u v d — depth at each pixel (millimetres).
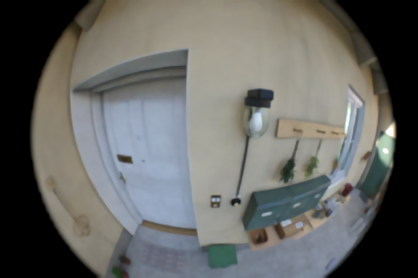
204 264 839
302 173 632
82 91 505
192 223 1392
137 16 282
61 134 322
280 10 285
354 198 944
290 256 702
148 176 1082
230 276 626
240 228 822
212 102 474
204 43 387
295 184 651
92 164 696
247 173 595
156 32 347
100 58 340
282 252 836
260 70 430
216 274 673
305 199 577
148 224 1363
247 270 690
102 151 845
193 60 413
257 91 334
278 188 645
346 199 620
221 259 728
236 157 560
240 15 328
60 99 260
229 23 349
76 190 411
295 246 845
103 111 831
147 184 1121
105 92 770
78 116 510
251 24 347
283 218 635
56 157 239
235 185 620
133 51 369
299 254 658
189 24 347
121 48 349
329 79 416
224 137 525
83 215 353
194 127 507
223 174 591
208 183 608
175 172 1068
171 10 302
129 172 1071
